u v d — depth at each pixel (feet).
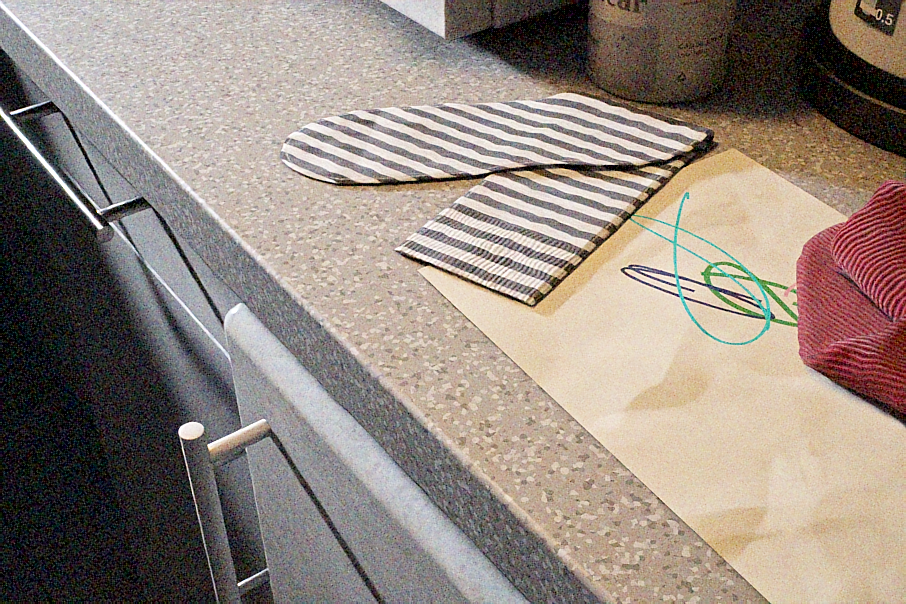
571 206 1.723
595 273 1.606
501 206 1.730
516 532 1.290
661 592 1.185
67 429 5.659
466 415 1.392
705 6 1.882
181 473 3.231
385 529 1.636
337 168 1.819
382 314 1.545
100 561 5.017
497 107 1.966
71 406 5.787
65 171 3.011
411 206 1.747
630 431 1.364
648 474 1.310
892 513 1.260
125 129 1.946
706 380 1.432
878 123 1.844
